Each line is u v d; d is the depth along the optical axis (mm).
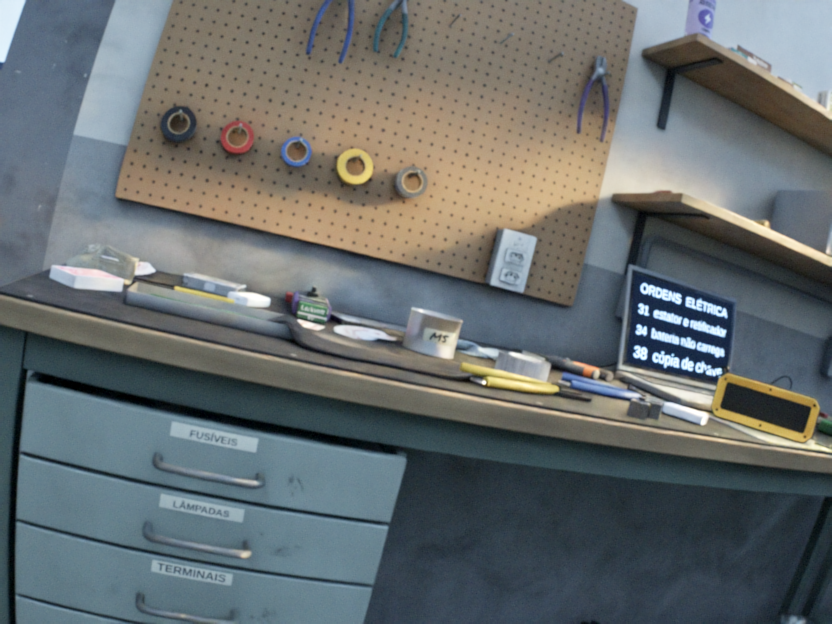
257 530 779
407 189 1363
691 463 962
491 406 818
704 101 1545
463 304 1451
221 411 768
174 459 741
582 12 1406
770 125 1613
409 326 1077
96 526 725
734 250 1628
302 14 1253
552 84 1412
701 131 1553
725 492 1742
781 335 1717
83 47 1163
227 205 1274
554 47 1401
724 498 1745
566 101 1426
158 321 751
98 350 719
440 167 1374
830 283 1670
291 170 1297
